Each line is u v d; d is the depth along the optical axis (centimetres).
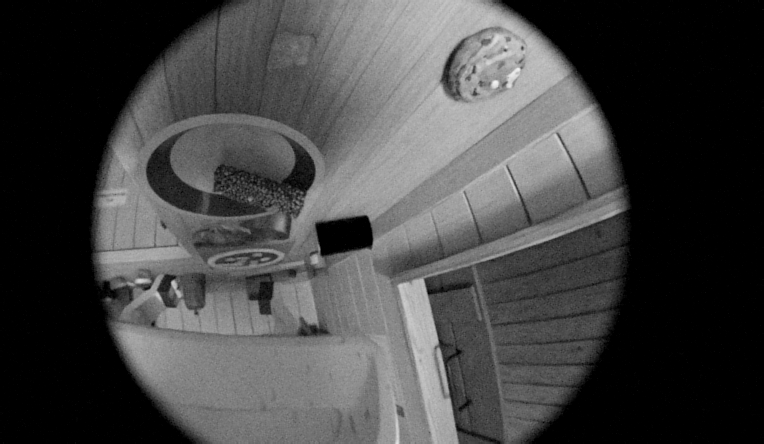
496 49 16.2
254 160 25.9
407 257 57.7
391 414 8.1
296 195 26.0
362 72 19.7
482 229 38.7
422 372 54.9
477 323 51.0
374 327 73.8
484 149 35.1
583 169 22.6
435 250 49.3
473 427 49.0
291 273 106.0
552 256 84.3
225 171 22.7
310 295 134.2
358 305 82.9
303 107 22.5
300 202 25.6
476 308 50.2
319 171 23.5
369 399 8.7
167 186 19.5
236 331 107.9
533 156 29.0
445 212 46.1
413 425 56.5
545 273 87.0
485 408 46.6
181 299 93.0
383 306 68.5
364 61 18.4
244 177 23.5
